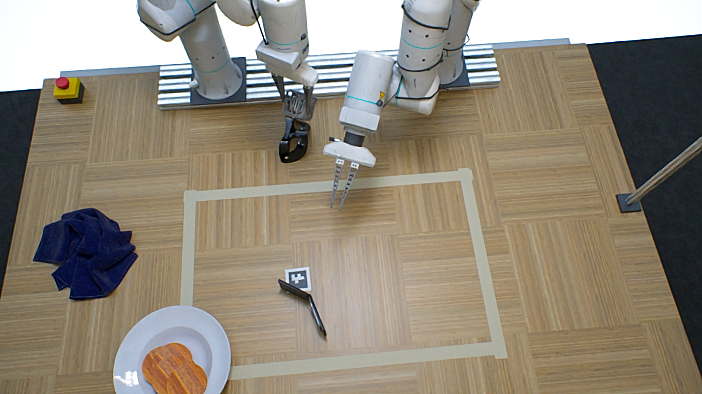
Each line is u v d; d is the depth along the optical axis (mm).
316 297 1467
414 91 1290
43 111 1720
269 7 1038
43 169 1632
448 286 1482
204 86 1661
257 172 1630
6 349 1407
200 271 1498
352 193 1601
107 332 1426
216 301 1462
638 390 1369
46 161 1643
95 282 1469
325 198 1594
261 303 1460
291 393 1363
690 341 2186
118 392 1310
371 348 1410
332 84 1721
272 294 1470
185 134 1686
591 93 1757
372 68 1235
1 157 2535
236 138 1681
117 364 1339
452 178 1623
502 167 1640
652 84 2726
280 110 1726
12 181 2481
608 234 1549
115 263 1483
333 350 1408
